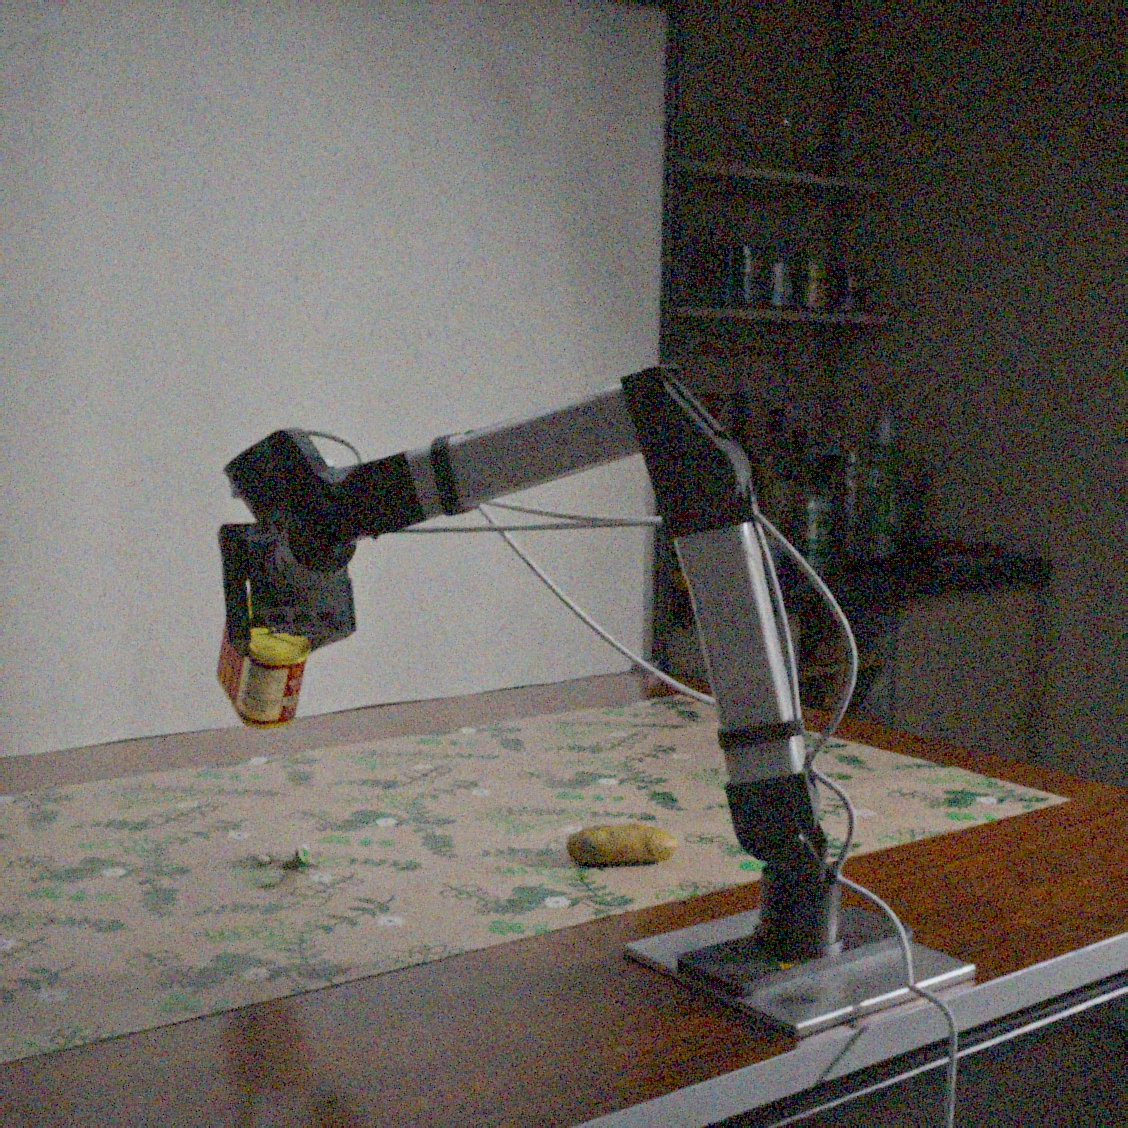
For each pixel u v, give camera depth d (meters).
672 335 2.355
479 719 2.090
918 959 1.260
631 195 2.319
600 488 2.349
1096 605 3.179
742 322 3.495
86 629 1.897
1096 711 3.195
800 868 1.215
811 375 3.645
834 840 1.596
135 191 1.876
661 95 2.324
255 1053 1.094
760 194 3.495
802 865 1.215
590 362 2.307
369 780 1.775
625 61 2.284
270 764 1.839
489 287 2.181
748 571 1.211
